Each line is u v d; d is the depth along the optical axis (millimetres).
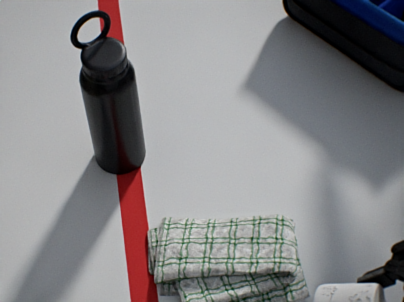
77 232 1151
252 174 1183
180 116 1254
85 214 1167
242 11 1374
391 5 1206
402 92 1240
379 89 1255
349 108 1238
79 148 1235
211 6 1386
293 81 1277
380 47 1210
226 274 1064
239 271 1059
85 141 1241
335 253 1099
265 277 1065
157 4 1398
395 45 1180
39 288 1104
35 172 1216
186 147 1220
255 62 1306
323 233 1118
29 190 1198
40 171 1216
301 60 1301
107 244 1136
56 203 1181
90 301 1088
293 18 1350
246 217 1121
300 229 1125
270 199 1157
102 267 1116
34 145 1245
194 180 1185
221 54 1321
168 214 1156
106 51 1044
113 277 1106
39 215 1172
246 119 1241
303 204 1148
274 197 1158
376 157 1183
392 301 1051
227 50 1325
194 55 1324
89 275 1110
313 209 1142
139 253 1124
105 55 1040
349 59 1295
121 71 1044
